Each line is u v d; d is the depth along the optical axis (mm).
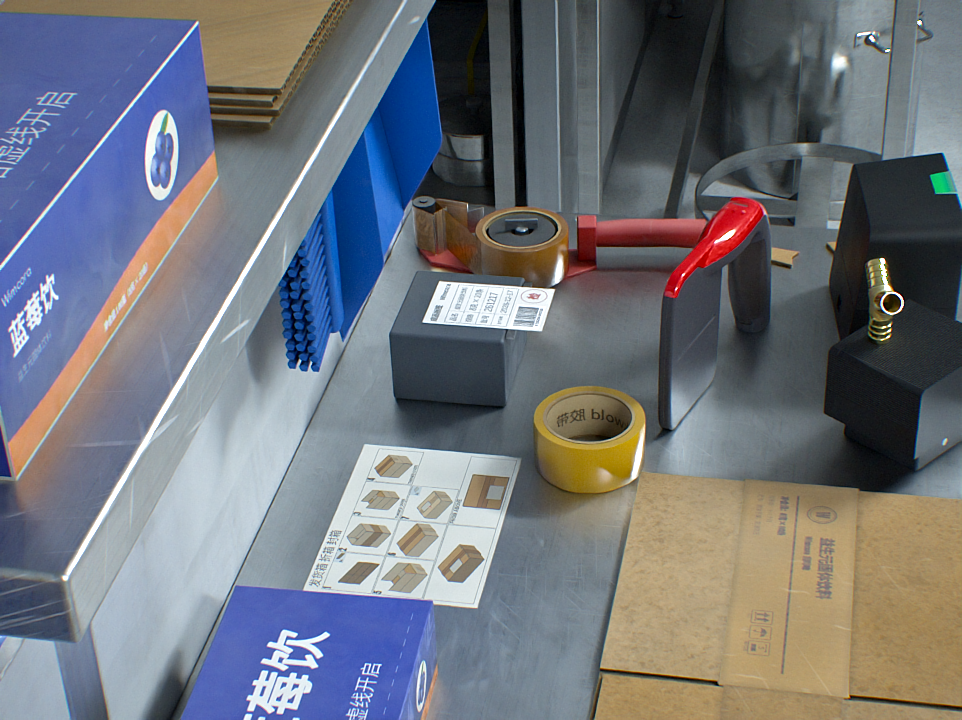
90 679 1264
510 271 1911
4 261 621
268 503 1646
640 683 1428
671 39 4422
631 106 4126
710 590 1516
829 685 1418
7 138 699
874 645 1453
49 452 657
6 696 1135
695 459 1679
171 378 694
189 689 1453
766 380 1780
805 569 1533
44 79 742
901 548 1551
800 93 3606
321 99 892
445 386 1757
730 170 3593
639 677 1439
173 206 775
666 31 4463
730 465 1669
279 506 1644
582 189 3226
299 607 1415
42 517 626
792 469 1660
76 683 1240
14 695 1146
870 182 1796
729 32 3685
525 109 3134
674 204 3336
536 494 1644
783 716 1392
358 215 1524
